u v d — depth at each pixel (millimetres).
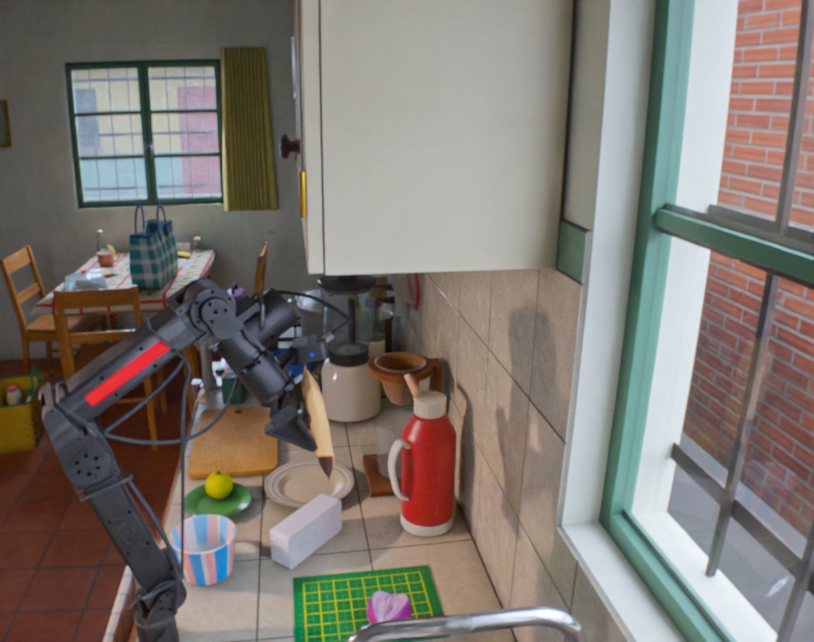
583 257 711
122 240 4300
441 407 1185
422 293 1634
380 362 1379
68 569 2388
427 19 673
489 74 703
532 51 702
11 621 2103
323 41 663
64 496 2857
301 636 988
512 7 684
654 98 653
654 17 639
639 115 670
